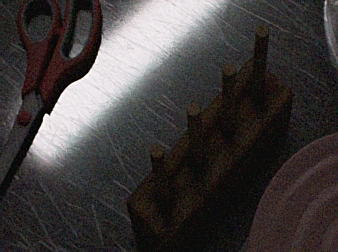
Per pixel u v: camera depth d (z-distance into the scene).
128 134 0.526
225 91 0.434
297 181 0.388
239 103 0.485
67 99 0.543
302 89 0.532
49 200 0.507
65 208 0.503
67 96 0.545
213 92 0.537
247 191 0.499
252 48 0.552
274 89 0.488
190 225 0.458
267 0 0.572
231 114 0.457
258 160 0.509
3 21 0.582
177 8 0.575
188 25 0.566
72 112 0.538
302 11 0.564
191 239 0.478
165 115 0.531
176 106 0.534
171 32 0.565
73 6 0.572
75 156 0.521
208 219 0.485
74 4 0.575
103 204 0.502
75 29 0.573
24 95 0.538
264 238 0.374
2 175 0.510
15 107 0.544
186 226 0.452
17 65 0.561
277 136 0.516
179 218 0.450
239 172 0.483
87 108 0.539
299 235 0.374
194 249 0.483
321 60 0.543
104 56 0.559
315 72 0.538
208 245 0.483
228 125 0.467
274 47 0.551
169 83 0.543
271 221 0.378
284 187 0.387
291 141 0.514
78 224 0.497
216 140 0.473
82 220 0.498
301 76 0.538
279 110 0.482
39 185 0.513
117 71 0.552
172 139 0.521
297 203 0.383
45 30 0.574
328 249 0.369
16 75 0.557
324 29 0.555
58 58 0.548
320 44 0.549
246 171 0.496
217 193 0.468
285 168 0.390
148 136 0.524
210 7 0.573
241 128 0.476
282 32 0.557
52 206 0.504
